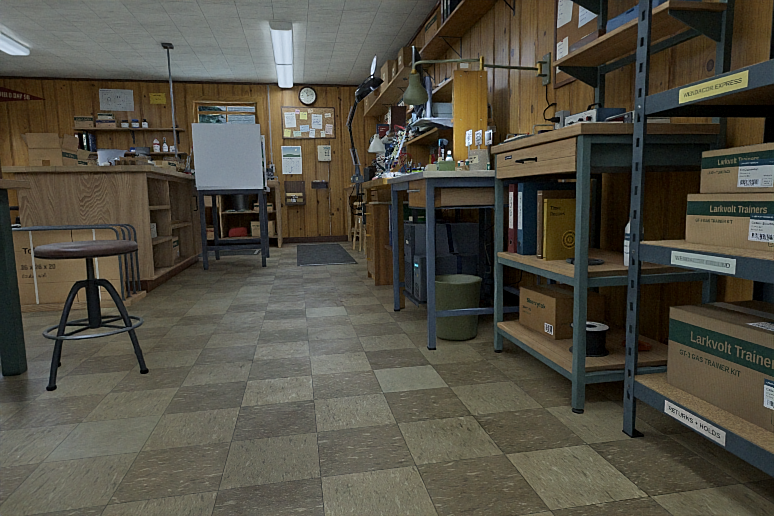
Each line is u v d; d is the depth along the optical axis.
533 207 1.848
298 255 5.721
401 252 2.854
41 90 6.544
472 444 1.298
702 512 1.009
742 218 1.075
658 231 1.799
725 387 1.100
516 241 1.929
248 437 1.363
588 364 1.507
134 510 1.054
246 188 4.695
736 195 1.087
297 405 1.567
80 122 6.506
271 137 7.150
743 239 1.077
